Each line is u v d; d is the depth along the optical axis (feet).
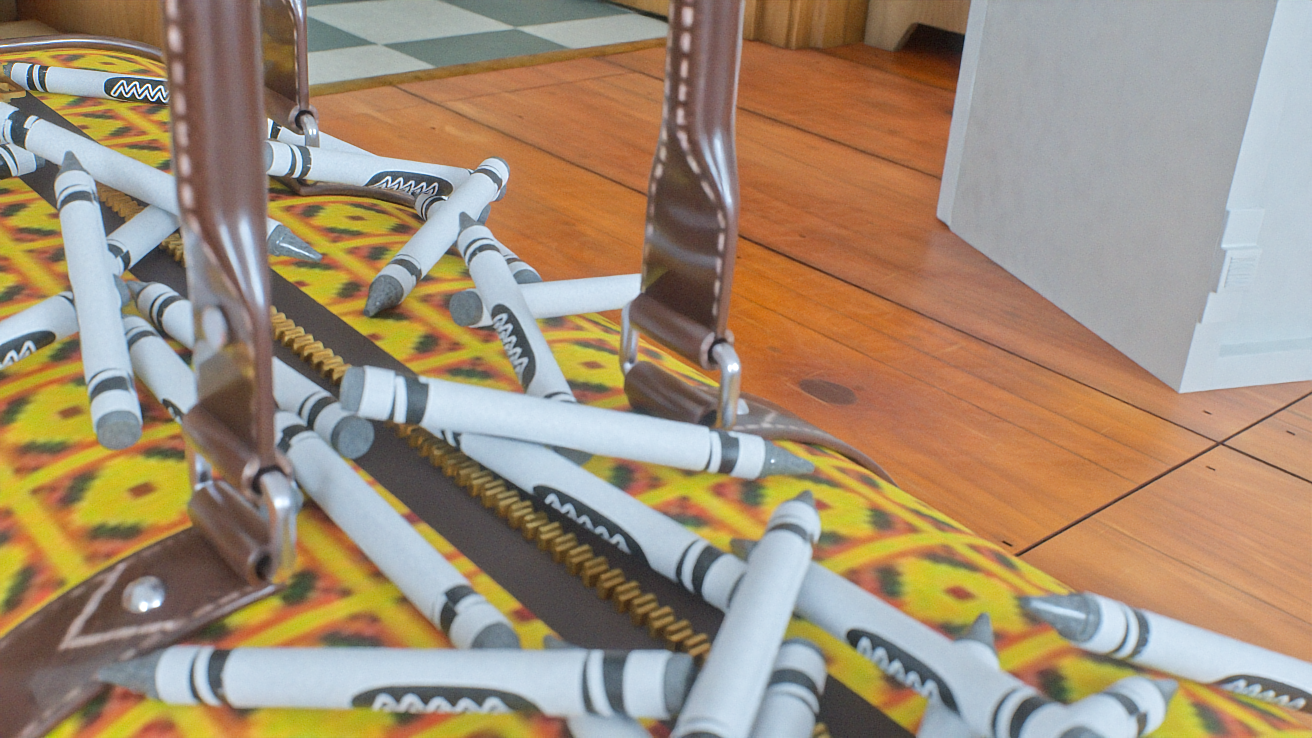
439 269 1.222
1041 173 3.817
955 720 0.676
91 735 0.725
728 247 0.909
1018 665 0.783
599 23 6.310
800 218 4.263
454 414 0.859
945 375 3.369
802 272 3.879
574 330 1.147
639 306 0.977
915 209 4.411
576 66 5.634
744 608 0.691
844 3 6.189
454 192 1.280
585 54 5.781
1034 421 3.191
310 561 0.821
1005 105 3.949
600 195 4.311
